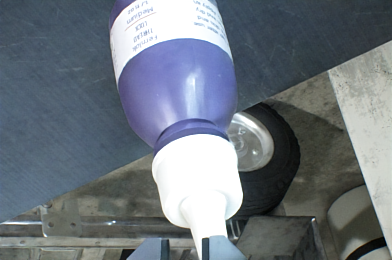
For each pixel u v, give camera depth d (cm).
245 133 185.8
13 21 34.4
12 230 169.1
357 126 149.5
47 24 34.8
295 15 36.5
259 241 179.7
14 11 34.1
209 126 30.1
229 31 36.5
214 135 30.3
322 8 36.5
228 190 29.1
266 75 38.7
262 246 181.1
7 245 169.3
